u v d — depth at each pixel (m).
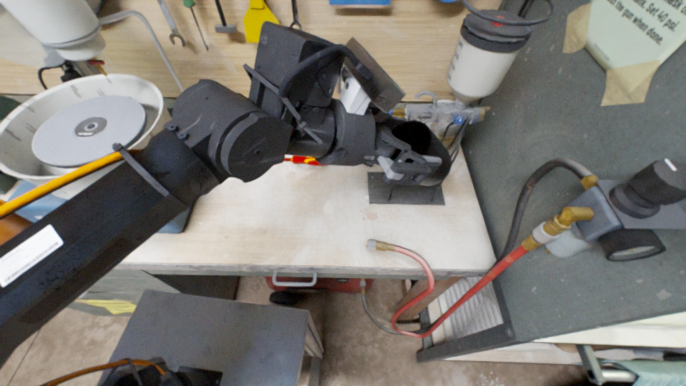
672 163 0.267
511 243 0.516
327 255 0.625
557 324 0.462
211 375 0.497
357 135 0.297
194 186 0.199
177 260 0.618
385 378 1.225
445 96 0.831
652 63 0.328
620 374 0.551
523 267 0.547
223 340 0.532
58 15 0.418
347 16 0.654
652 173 0.264
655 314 0.330
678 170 0.262
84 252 0.166
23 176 0.474
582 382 1.222
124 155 0.190
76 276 0.168
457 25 0.666
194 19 0.634
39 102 0.595
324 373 1.235
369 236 0.651
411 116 0.515
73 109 0.601
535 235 0.367
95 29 0.469
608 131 0.381
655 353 1.035
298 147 0.279
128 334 0.538
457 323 1.164
